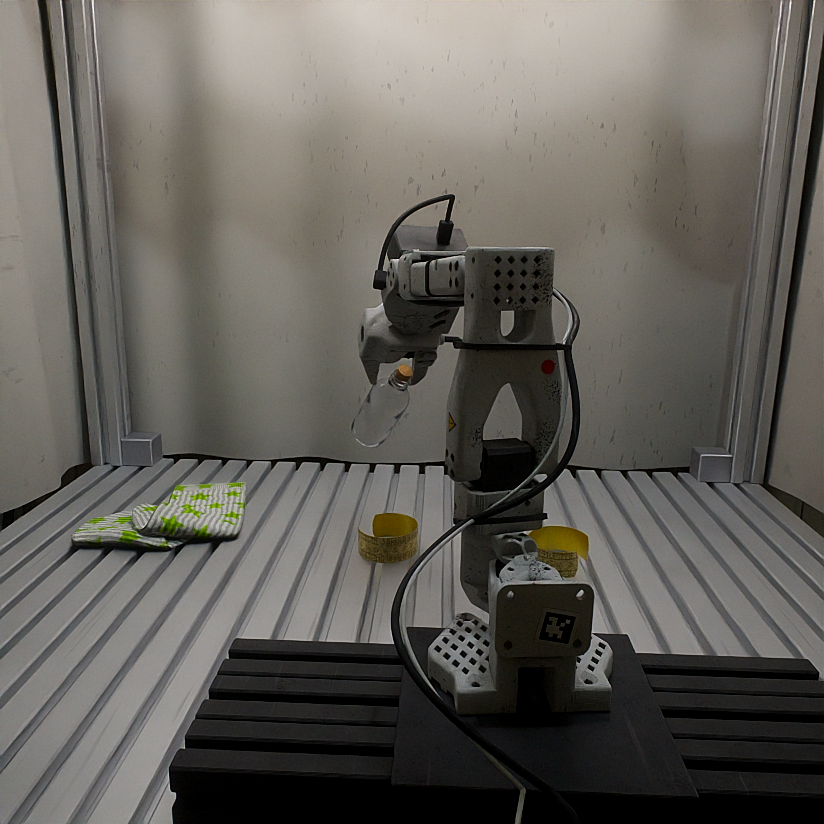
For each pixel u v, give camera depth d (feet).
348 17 2.855
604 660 1.441
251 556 2.337
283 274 3.132
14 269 2.619
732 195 2.998
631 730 1.322
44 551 2.349
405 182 3.014
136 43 2.934
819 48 2.663
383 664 1.543
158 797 1.409
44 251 2.883
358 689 1.460
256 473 3.105
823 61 2.737
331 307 3.140
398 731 1.311
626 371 3.119
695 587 2.178
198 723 1.354
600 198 2.979
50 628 1.909
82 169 2.905
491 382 1.463
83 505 2.731
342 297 3.110
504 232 3.078
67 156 2.867
